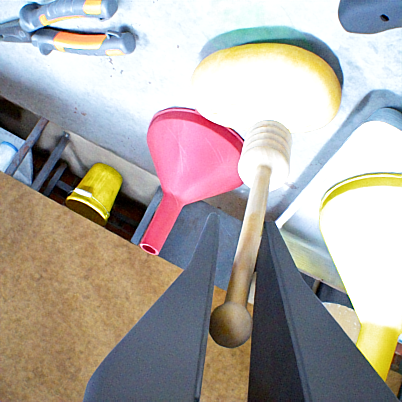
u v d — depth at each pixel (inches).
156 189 98.73
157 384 3.62
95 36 17.96
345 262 19.56
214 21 15.73
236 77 14.78
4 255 21.59
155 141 21.05
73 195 95.06
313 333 4.33
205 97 15.76
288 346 4.33
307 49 15.16
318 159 19.49
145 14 16.62
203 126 19.81
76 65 20.63
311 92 14.19
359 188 18.69
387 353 17.52
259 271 5.93
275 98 14.45
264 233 5.95
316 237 24.21
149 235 19.70
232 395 21.89
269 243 5.56
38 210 22.78
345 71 15.23
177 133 20.16
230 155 20.25
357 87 15.57
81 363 20.77
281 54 14.23
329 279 24.80
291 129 15.49
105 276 22.49
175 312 4.36
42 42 18.66
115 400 3.42
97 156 97.31
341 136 17.84
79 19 18.06
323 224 21.14
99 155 96.64
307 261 24.88
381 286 18.04
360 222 18.69
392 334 17.84
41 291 21.47
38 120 94.84
